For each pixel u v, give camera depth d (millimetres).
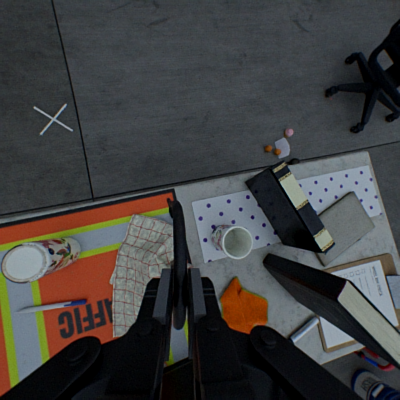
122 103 1241
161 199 493
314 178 581
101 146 1192
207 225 508
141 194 490
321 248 396
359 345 552
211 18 1418
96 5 1276
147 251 424
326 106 1523
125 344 58
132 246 453
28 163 1112
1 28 1164
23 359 412
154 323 66
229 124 1359
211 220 512
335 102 1542
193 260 495
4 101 1125
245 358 60
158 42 1327
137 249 441
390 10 1731
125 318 438
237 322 472
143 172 1221
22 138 1121
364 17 1673
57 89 1181
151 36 1322
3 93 1129
